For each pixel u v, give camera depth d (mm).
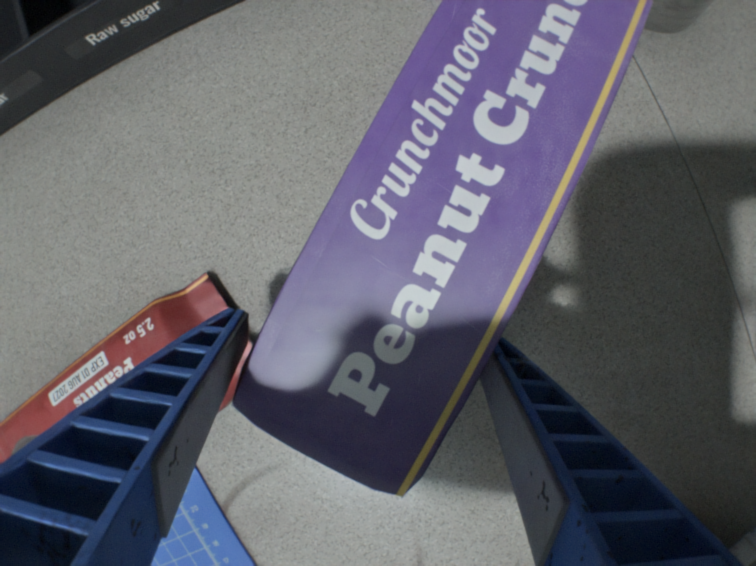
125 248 251
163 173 251
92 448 74
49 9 230
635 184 239
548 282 240
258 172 249
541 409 97
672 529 67
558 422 98
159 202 251
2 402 252
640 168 239
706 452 232
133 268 250
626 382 236
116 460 75
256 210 248
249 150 249
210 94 251
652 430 234
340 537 240
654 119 239
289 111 249
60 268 253
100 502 65
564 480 75
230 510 243
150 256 250
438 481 239
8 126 254
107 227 252
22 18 201
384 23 248
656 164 239
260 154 249
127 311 250
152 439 73
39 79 231
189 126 251
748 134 236
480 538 237
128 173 252
